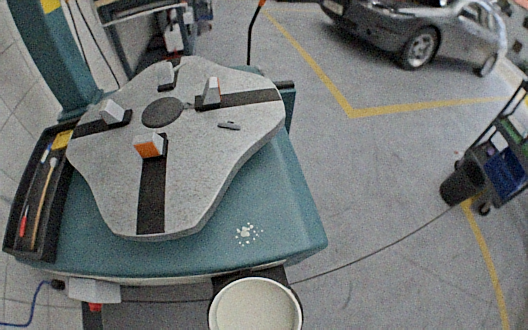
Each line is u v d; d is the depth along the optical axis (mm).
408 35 1586
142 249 296
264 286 318
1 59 281
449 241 774
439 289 615
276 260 314
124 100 429
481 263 625
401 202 970
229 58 1953
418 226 866
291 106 866
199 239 317
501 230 713
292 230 330
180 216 260
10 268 230
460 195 816
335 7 2022
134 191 280
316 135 1290
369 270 755
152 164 313
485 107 1703
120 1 913
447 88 1859
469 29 1505
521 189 502
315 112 1432
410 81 1840
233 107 403
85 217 319
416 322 537
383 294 669
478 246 701
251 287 317
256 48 2109
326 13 2388
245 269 325
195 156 325
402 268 735
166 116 378
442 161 1144
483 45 1713
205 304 679
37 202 313
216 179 299
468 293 540
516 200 820
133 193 278
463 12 1322
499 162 710
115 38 1084
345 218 935
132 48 1523
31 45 302
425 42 1785
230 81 463
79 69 473
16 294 205
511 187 608
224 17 2974
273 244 315
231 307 292
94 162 311
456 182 840
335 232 891
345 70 1856
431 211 912
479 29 1521
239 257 300
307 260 812
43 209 305
